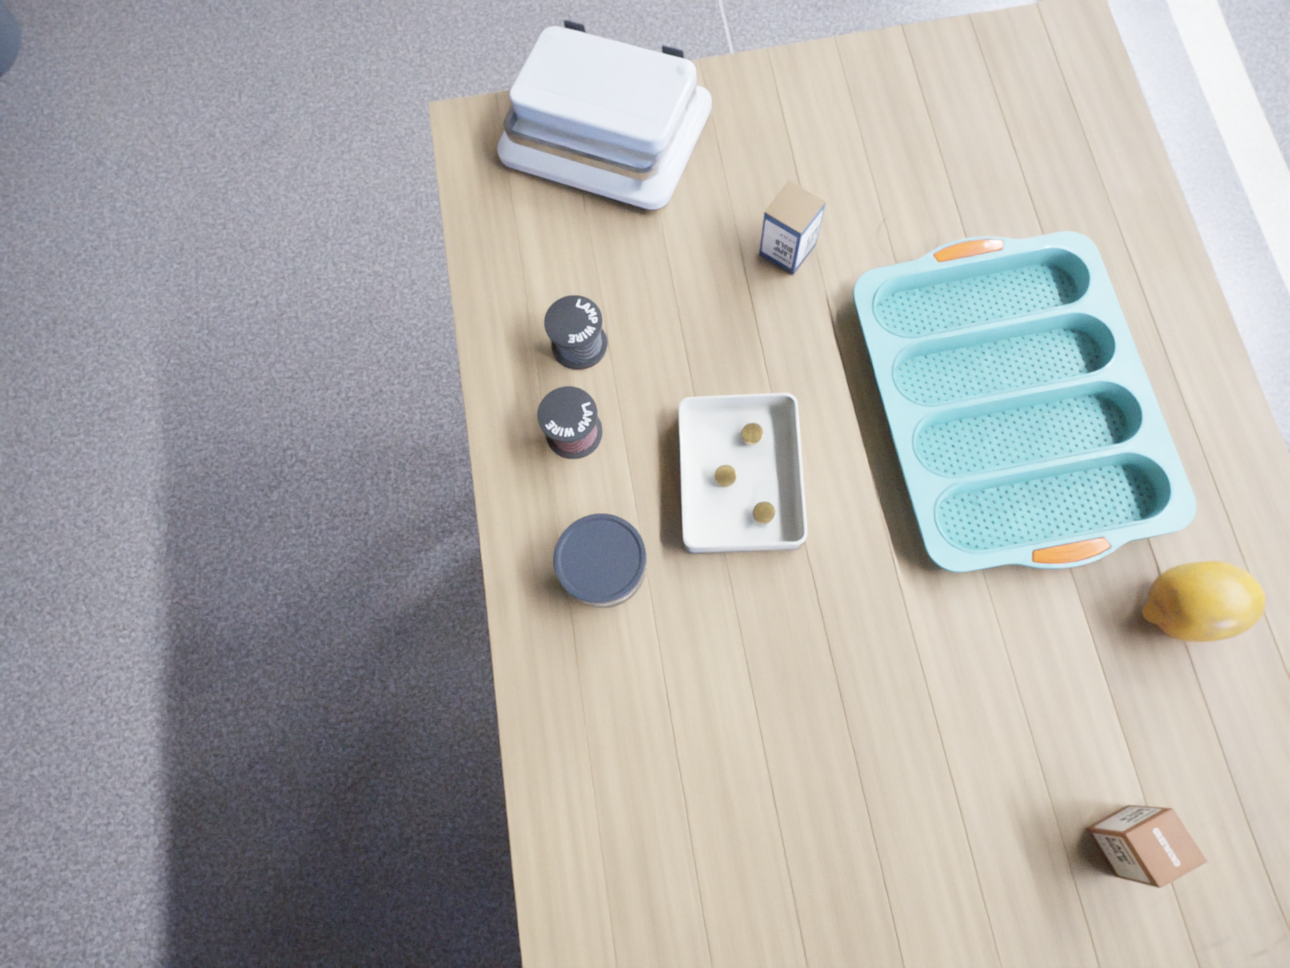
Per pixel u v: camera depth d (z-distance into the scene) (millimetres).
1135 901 747
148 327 1922
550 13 2141
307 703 1672
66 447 1845
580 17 2134
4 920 1579
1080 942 739
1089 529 843
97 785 1641
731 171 975
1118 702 795
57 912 1579
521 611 837
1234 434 866
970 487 844
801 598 832
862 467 869
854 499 859
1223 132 1977
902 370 896
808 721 798
